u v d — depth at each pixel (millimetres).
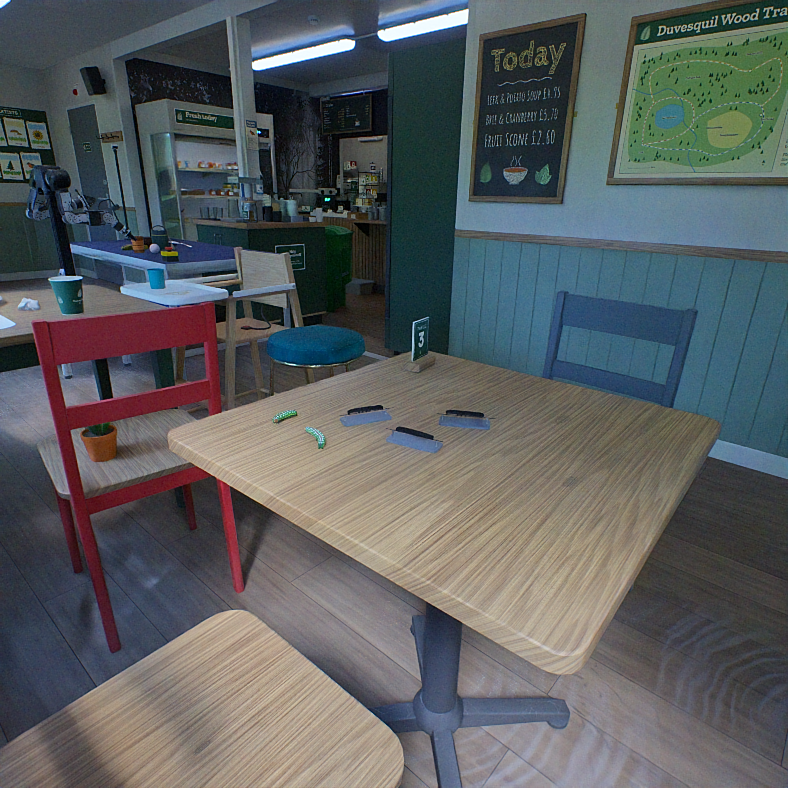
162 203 5785
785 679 1314
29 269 6829
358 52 5309
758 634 1450
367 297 6130
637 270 2463
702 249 2265
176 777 630
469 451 808
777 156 2012
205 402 2118
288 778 632
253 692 739
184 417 1634
